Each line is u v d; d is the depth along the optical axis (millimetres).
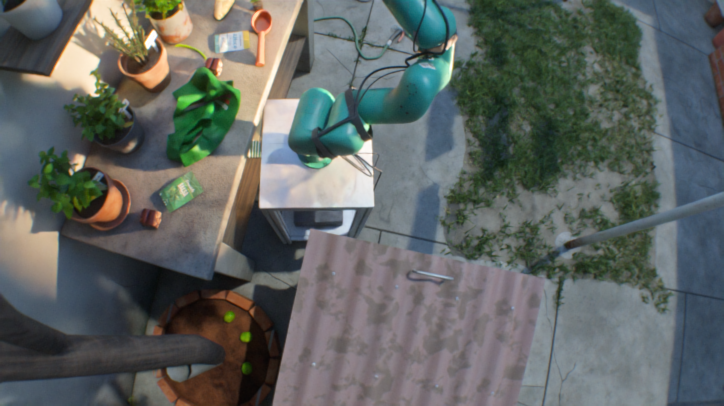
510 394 1169
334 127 843
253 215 1919
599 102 2313
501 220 2039
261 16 1229
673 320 1980
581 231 2052
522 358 1180
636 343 1921
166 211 1045
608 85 2354
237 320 1709
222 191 1077
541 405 1788
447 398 1166
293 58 1798
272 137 1218
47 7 595
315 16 2283
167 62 1173
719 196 1053
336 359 1155
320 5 2311
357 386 1154
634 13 2662
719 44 2665
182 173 1079
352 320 1159
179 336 911
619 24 2565
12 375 390
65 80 885
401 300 1185
